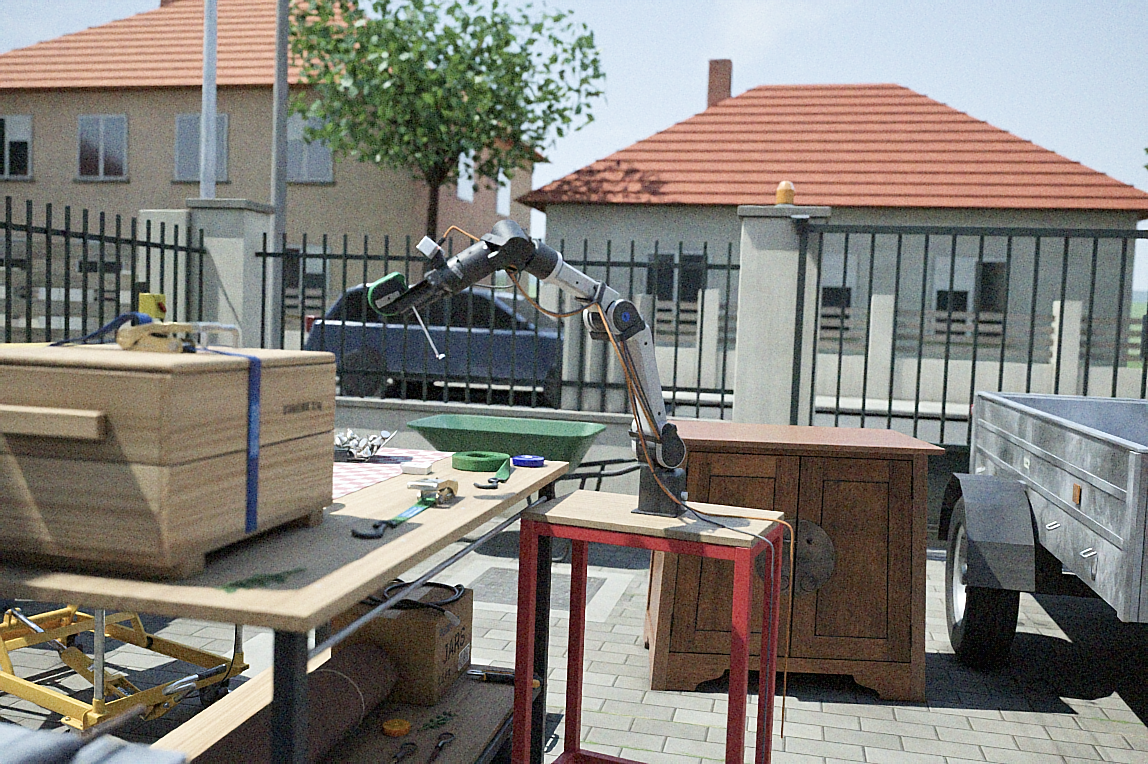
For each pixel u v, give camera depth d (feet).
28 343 12.765
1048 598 13.476
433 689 6.414
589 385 17.259
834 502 9.383
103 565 3.785
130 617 9.061
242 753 4.783
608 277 17.024
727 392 16.740
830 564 9.414
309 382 4.585
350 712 5.670
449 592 7.092
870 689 9.782
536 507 6.342
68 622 9.604
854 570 9.420
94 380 3.637
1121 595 7.298
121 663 9.683
